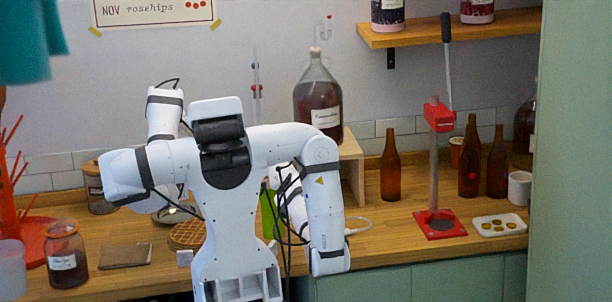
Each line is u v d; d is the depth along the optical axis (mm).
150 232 2818
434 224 2753
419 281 2707
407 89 3114
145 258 2648
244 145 2108
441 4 3017
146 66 2922
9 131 2927
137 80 2934
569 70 2187
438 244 2662
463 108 3180
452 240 2681
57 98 2912
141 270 2600
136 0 2834
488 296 2771
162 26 2879
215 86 2988
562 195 2306
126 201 2055
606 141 2036
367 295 2693
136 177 1981
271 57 2983
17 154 2961
